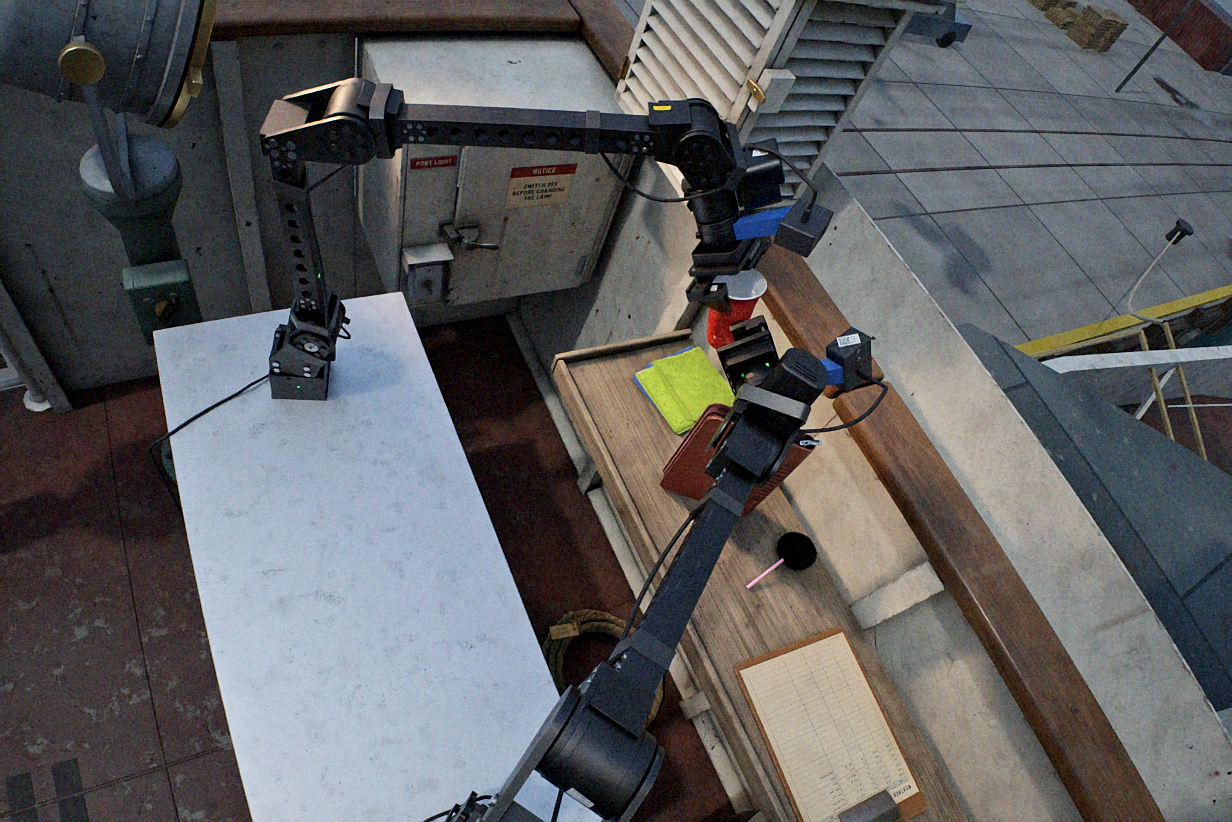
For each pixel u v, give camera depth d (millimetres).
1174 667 952
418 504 1148
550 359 2344
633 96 1270
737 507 704
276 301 1984
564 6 1552
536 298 2329
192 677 1638
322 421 1178
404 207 1419
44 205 1416
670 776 1831
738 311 960
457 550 1126
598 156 1500
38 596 1619
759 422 807
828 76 1027
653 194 1597
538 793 972
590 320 2020
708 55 1066
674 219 1549
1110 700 1025
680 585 617
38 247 1492
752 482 738
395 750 951
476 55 1460
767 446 762
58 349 1762
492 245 1518
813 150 1178
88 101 823
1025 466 1113
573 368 1348
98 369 1888
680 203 1516
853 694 1147
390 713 974
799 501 1398
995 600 1005
